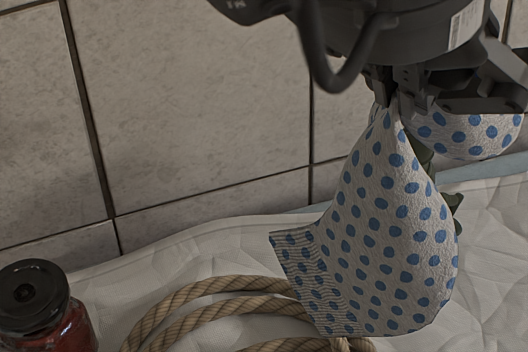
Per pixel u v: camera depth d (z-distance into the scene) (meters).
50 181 0.652
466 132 0.463
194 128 0.654
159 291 0.651
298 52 0.624
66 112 0.606
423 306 0.517
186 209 0.720
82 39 0.563
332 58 0.637
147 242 0.736
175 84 0.616
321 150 0.710
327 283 0.550
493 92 0.354
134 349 0.617
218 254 0.666
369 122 0.491
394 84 0.435
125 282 0.657
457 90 0.380
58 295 0.565
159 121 0.639
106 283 0.658
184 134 0.656
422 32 0.292
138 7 0.556
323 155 0.715
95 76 0.590
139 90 0.611
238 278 0.641
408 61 0.315
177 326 0.622
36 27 0.544
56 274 0.575
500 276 0.644
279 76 0.637
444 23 0.291
